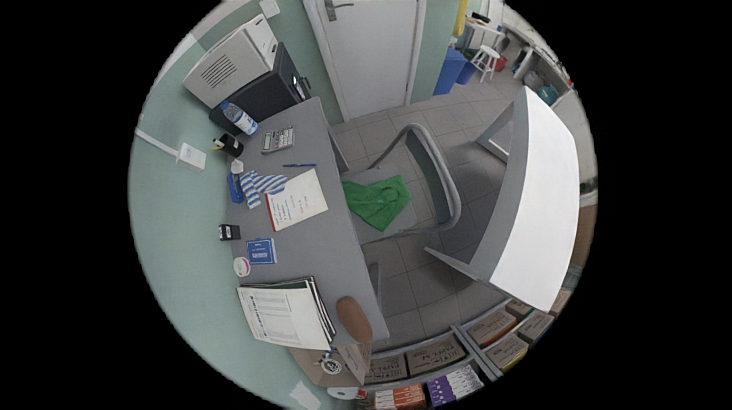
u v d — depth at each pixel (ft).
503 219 1.378
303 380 1.102
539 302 0.785
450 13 1.578
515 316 1.859
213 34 0.883
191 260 0.861
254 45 0.978
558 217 1.030
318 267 1.329
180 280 0.621
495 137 3.986
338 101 3.690
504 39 3.885
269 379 0.698
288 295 1.072
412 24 1.952
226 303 1.031
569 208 0.996
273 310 1.037
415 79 3.576
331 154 1.611
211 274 1.041
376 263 3.500
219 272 1.162
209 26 0.670
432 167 1.569
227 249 1.427
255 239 1.410
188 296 0.618
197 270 0.884
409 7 1.552
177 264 0.668
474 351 1.504
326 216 1.447
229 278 1.263
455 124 4.240
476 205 3.565
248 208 1.568
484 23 2.808
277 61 1.475
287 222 1.452
